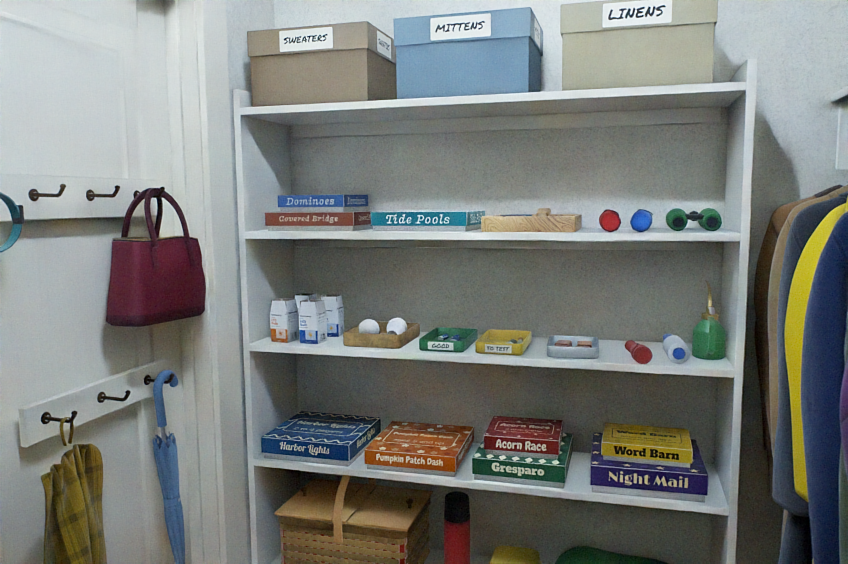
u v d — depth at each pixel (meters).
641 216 1.686
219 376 1.908
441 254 2.132
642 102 1.764
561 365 1.767
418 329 2.080
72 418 1.425
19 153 1.408
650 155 1.935
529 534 2.154
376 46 1.886
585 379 2.053
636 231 1.752
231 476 1.979
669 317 1.969
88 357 1.602
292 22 2.181
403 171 2.136
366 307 2.220
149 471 1.812
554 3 1.960
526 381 2.103
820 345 1.219
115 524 1.700
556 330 2.061
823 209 1.470
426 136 2.104
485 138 2.055
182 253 1.717
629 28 1.648
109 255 1.659
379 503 2.118
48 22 1.467
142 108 1.738
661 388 1.996
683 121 1.884
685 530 2.022
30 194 1.395
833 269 1.201
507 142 2.039
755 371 1.922
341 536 1.999
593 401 2.054
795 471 1.419
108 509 1.676
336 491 2.209
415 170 2.125
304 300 2.031
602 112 1.939
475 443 2.163
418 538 2.091
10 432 1.403
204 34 1.806
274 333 2.030
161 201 1.733
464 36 1.752
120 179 1.645
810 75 1.806
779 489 1.559
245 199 1.977
